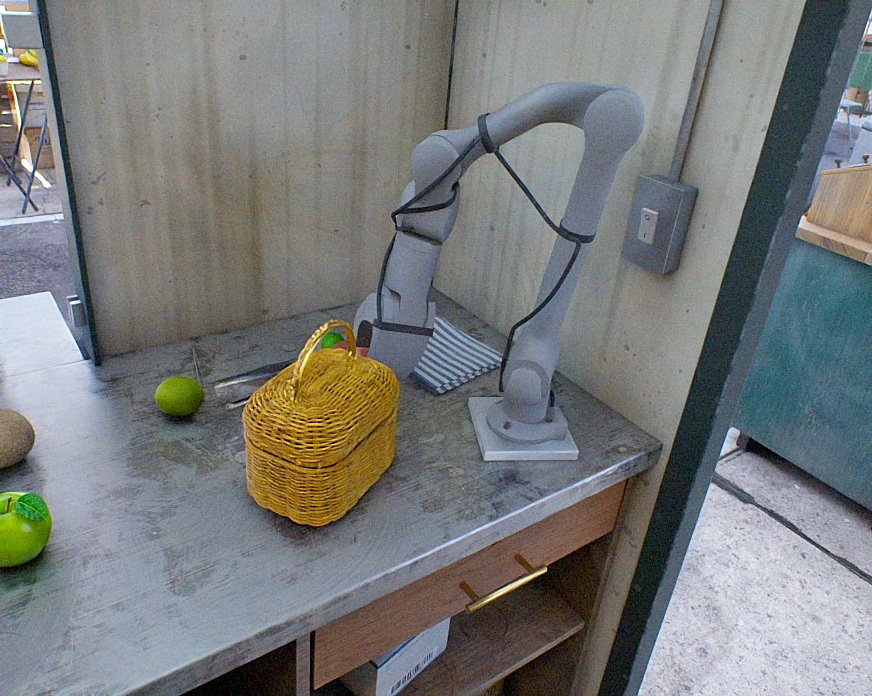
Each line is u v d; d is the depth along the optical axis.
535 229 1.225
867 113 8.171
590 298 1.153
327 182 1.272
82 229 1.067
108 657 0.697
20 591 0.756
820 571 2.159
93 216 1.068
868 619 2.010
